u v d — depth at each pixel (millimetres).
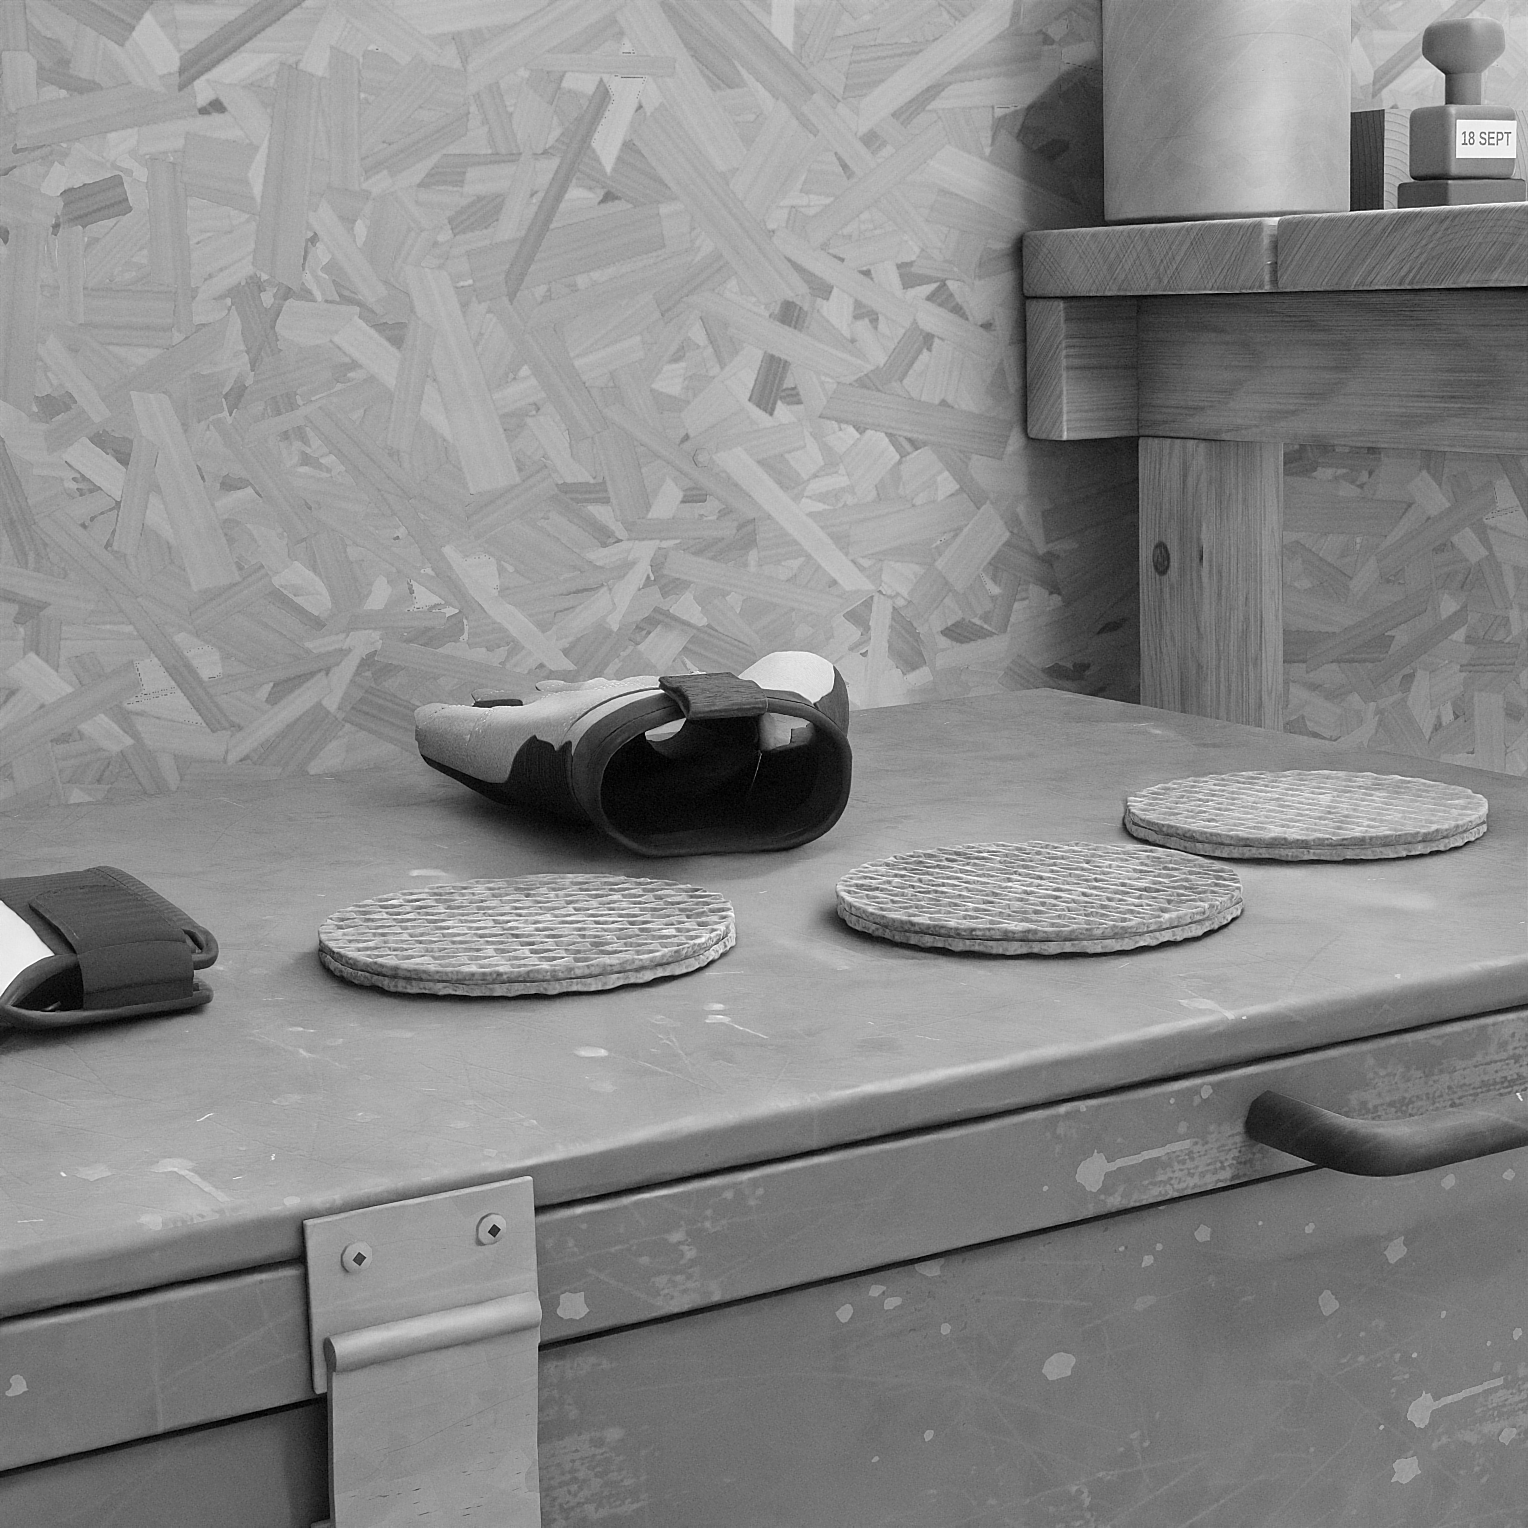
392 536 1056
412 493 1058
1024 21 1165
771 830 784
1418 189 1058
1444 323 1015
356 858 778
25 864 784
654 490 1109
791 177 1121
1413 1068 612
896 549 1169
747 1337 542
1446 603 1326
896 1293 558
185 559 1018
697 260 1105
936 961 639
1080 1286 581
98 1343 470
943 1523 572
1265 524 1167
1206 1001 596
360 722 1060
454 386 1061
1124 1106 573
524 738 810
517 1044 579
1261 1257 605
